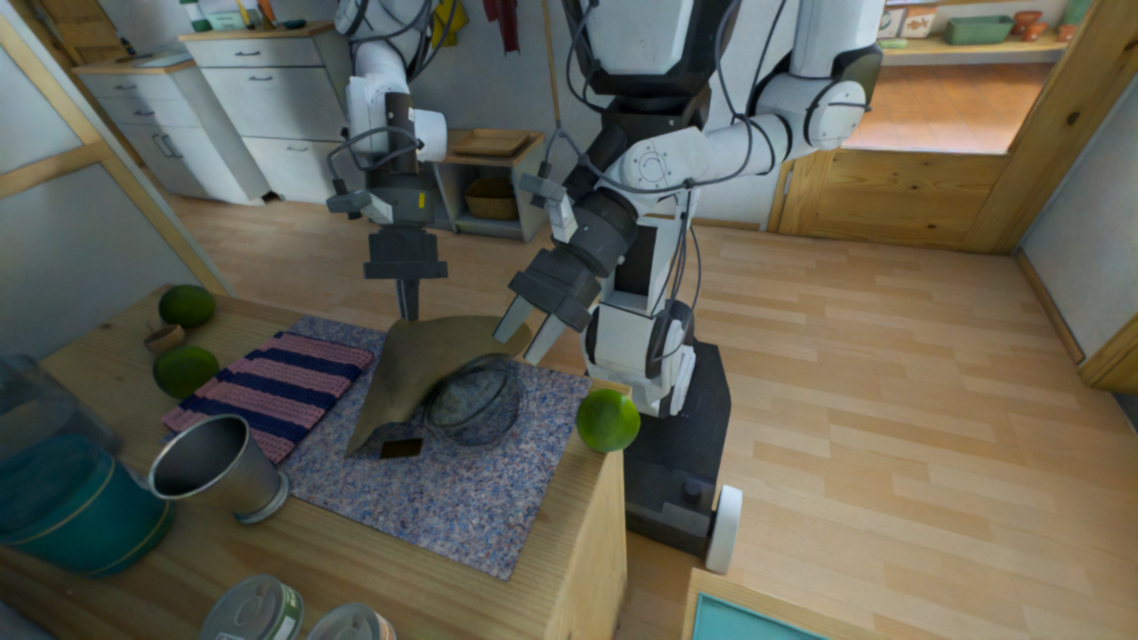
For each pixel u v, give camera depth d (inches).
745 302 72.93
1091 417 52.69
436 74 90.09
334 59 88.45
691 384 53.45
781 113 23.05
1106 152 60.09
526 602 16.14
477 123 94.11
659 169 20.05
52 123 30.64
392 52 27.30
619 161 20.53
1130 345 50.78
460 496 19.27
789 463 52.03
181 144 108.88
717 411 50.32
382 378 23.52
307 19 92.24
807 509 48.06
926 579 42.40
